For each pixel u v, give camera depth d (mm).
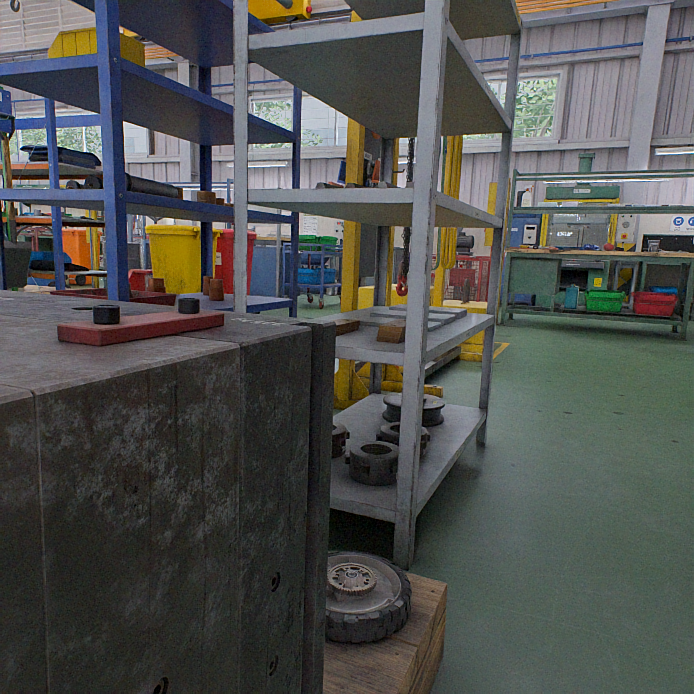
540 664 1059
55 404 278
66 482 289
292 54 1338
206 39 2203
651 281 8350
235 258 1413
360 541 1469
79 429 292
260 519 473
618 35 8240
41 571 281
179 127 2223
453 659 1060
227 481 422
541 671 1042
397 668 823
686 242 8032
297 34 1269
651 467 2094
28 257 3605
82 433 294
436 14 1142
